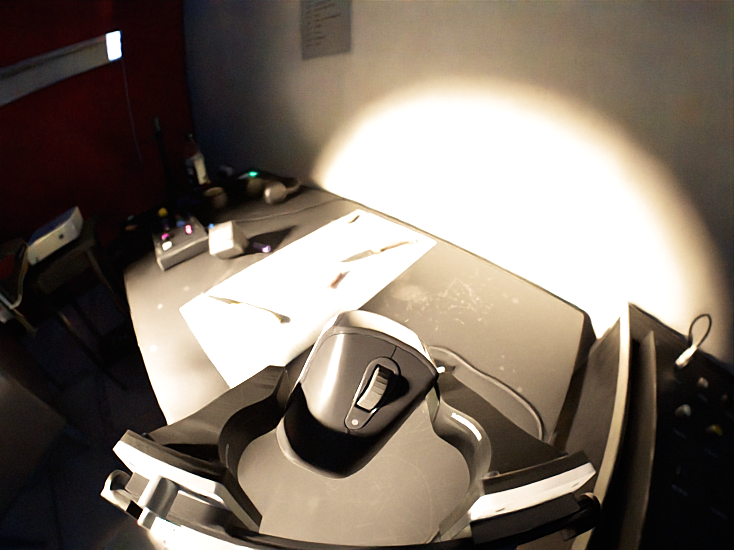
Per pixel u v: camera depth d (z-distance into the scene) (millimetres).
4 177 711
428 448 293
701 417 112
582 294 491
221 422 83
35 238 531
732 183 135
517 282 543
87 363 1073
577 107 333
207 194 875
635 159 287
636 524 76
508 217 568
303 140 964
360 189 882
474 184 595
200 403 335
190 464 55
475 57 425
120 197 1599
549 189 464
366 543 197
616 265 401
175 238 632
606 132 312
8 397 320
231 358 403
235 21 862
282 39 755
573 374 458
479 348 415
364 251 622
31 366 572
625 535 78
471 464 85
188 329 446
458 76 478
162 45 1230
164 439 68
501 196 558
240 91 1111
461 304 497
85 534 367
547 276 550
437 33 443
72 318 1337
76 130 1066
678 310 289
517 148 475
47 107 793
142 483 51
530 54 341
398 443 302
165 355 396
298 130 956
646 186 289
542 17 272
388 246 631
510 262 615
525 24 306
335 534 207
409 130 646
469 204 631
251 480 255
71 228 633
